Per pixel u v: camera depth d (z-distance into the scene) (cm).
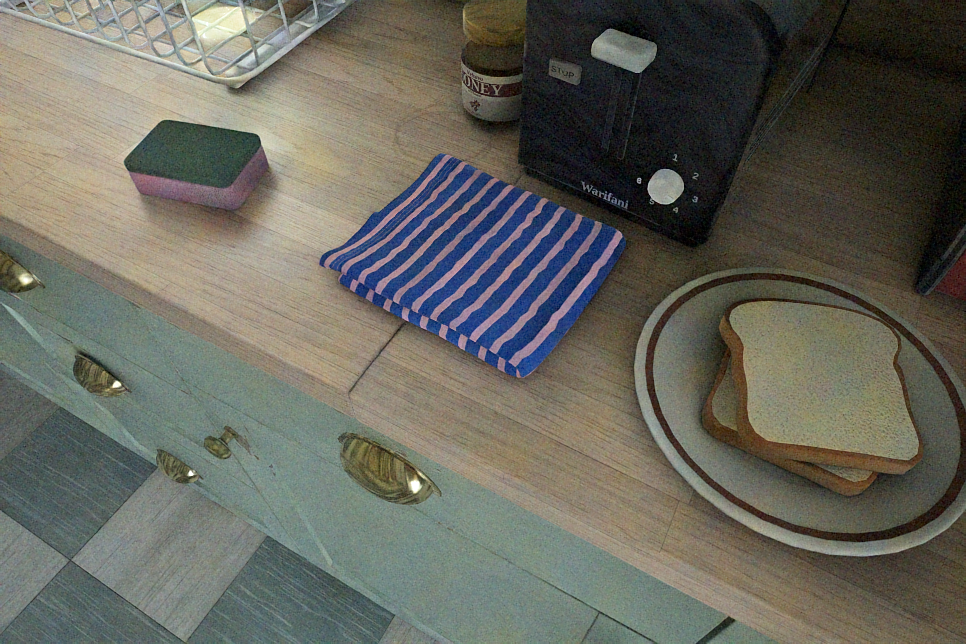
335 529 87.3
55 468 136.3
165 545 126.4
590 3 40.2
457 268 46.2
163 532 128.0
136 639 116.0
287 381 46.3
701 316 44.6
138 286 47.9
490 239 47.9
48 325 82.1
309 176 55.5
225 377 59.3
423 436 40.8
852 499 36.6
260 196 53.9
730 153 41.5
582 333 45.2
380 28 71.1
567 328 44.0
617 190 49.0
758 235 51.3
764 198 54.0
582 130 47.2
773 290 45.9
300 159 56.9
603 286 47.9
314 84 64.2
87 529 128.3
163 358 65.5
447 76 65.2
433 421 40.8
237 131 54.2
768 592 34.5
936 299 47.3
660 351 42.4
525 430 40.5
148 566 123.9
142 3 69.8
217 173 50.8
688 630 46.6
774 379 38.7
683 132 42.4
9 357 125.5
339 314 46.1
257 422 65.1
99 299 61.8
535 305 44.1
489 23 52.4
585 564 47.5
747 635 42.0
